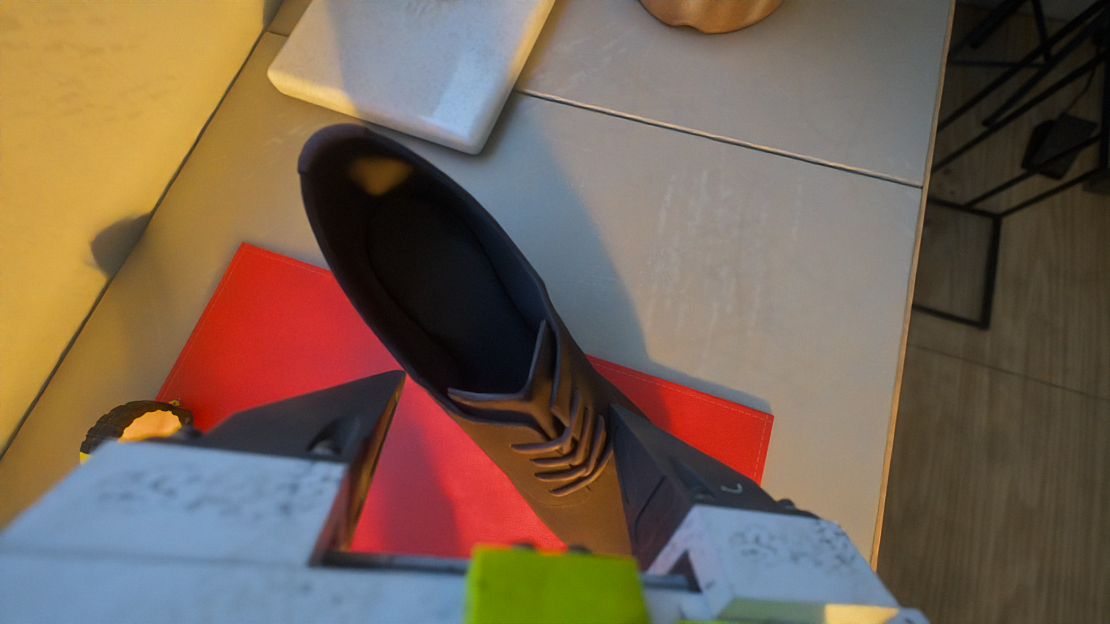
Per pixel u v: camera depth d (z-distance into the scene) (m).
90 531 0.062
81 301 0.264
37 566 0.056
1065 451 0.964
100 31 0.235
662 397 0.229
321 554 0.075
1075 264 1.070
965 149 0.944
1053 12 1.246
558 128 0.280
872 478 0.214
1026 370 1.013
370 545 0.219
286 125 0.295
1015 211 1.058
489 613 0.057
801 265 0.245
